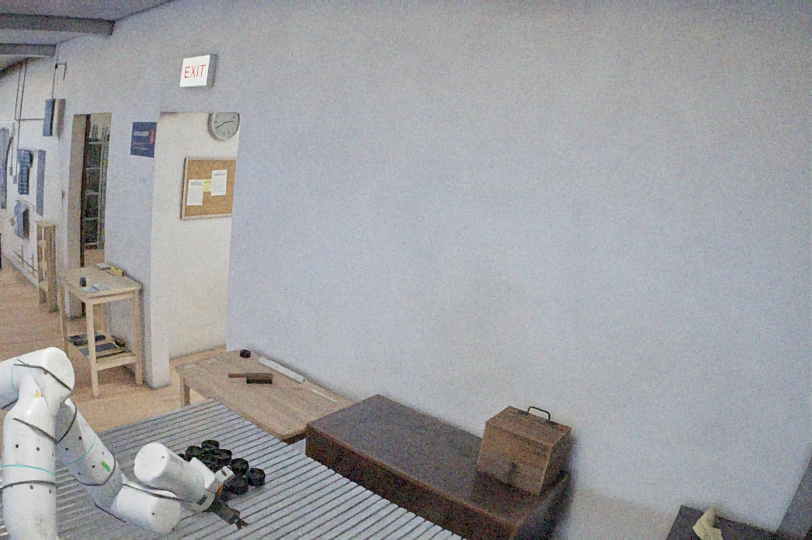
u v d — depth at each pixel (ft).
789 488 4.950
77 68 14.422
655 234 5.747
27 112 18.208
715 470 5.532
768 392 5.103
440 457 6.731
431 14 7.017
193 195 14.140
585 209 6.206
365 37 7.718
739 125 4.977
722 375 5.431
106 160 24.972
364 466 6.643
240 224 9.890
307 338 9.192
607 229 6.080
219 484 3.873
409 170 7.578
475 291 7.219
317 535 4.908
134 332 12.608
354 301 8.467
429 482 6.160
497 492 6.070
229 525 4.848
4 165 20.561
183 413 6.738
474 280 7.207
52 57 16.067
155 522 3.286
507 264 6.899
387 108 7.657
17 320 15.298
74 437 3.096
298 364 9.416
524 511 5.727
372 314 8.290
